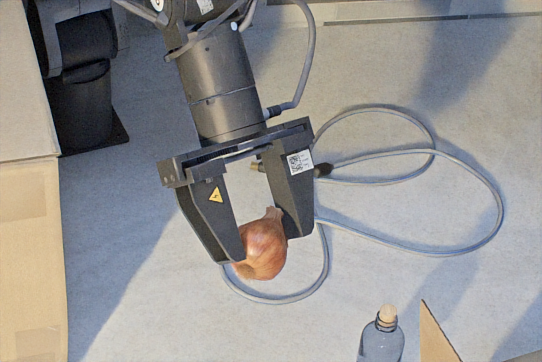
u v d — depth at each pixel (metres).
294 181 1.166
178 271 1.365
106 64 1.449
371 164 1.499
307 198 1.173
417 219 1.441
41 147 1.076
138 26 1.631
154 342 1.296
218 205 1.114
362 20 1.682
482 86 1.612
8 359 1.209
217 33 1.118
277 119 1.544
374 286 1.367
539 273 1.395
